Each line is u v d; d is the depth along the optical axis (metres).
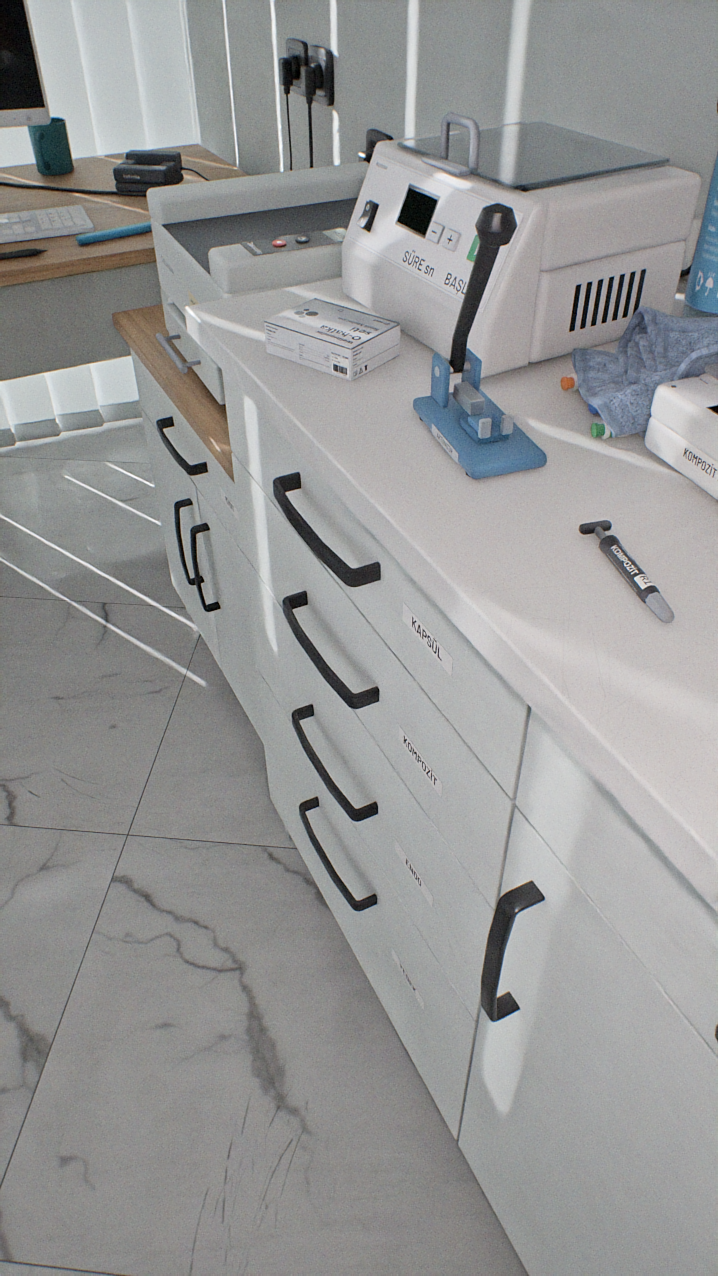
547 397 0.742
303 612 0.955
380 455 0.671
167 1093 1.181
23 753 1.638
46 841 1.489
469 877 0.755
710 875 0.405
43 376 2.393
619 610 0.530
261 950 1.336
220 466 1.241
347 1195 1.089
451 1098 1.003
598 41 0.980
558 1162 0.765
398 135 1.397
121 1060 1.215
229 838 1.491
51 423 2.478
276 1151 1.127
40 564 2.083
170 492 1.611
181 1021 1.255
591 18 0.979
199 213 1.287
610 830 0.528
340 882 1.044
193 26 2.026
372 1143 1.133
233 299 0.916
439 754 0.731
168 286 1.329
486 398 0.710
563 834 0.581
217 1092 1.182
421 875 0.864
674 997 0.519
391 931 1.019
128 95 2.104
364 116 1.472
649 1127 0.596
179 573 1.774
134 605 1.964
